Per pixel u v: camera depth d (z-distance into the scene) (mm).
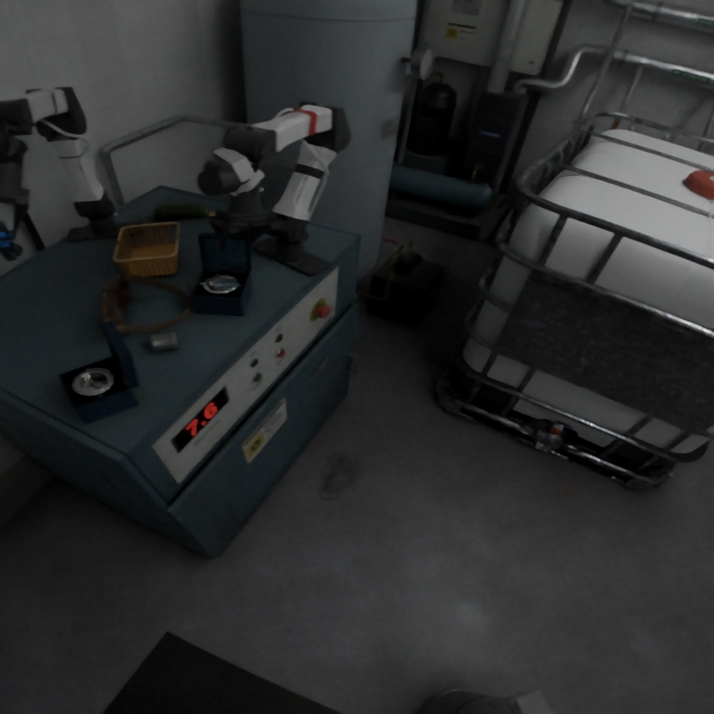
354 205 1699
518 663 1389
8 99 733
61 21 943
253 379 1137
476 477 1882
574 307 1359
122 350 764
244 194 887
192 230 1281
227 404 1080
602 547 1688
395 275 2269
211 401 1001
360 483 1837
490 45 2392
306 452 1917
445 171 3097
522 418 1979
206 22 1303
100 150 1258
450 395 2028
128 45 1132
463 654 1407
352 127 1418
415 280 2253
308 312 1248
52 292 1079
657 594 1559
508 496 1829
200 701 1253
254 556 1606
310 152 1022
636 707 1288
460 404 1999
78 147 983
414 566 1617
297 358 1341
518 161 3137
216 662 1342
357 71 1259
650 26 2160
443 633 1455
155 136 1407
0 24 838
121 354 757
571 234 1244
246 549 1622
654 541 1708
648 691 1322
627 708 1286
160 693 1259
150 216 1325
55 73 1009
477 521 1750
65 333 990
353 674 1349
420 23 2531
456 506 1790
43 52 953
